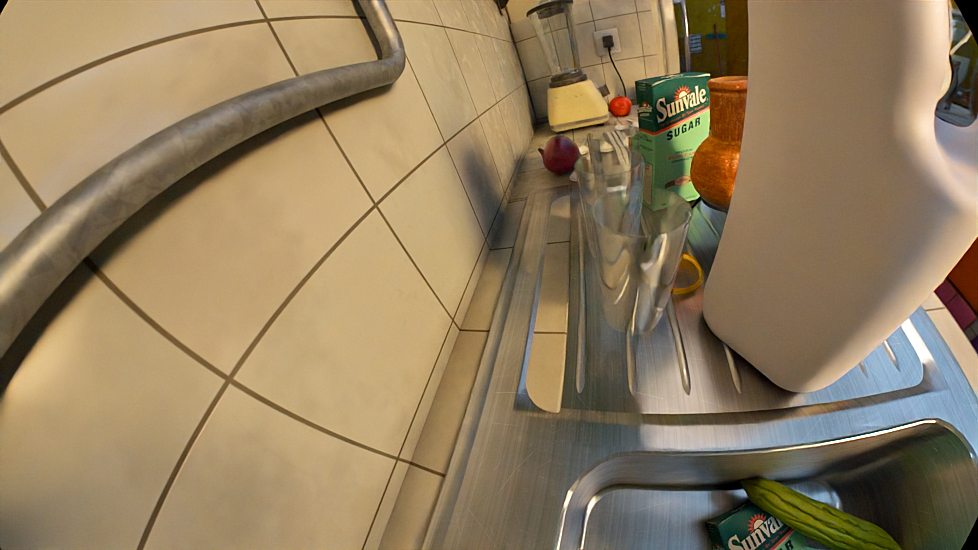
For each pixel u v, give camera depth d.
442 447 0.199
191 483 0.060
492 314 0.291
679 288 0.224
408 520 0.159
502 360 0.240
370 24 0.152
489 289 0.324
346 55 0.147
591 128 0.668
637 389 0.179
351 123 0.159
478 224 0.353
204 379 0.078
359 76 0.131
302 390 0.123
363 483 0.149
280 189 0.117
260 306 0.107
